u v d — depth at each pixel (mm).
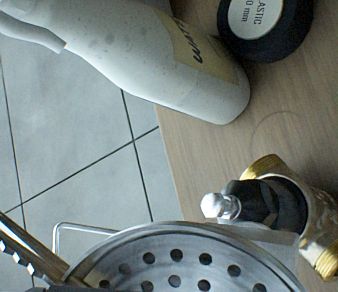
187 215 528
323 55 464
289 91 479
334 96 453
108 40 393
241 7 485
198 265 114
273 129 483
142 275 118
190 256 114
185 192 533
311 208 373
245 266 111
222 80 467
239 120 506
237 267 116
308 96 467
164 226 109
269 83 492
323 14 469
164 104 451
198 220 519
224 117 496
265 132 488
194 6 560
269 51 467
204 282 122
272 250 176
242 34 480
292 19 453
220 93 468
